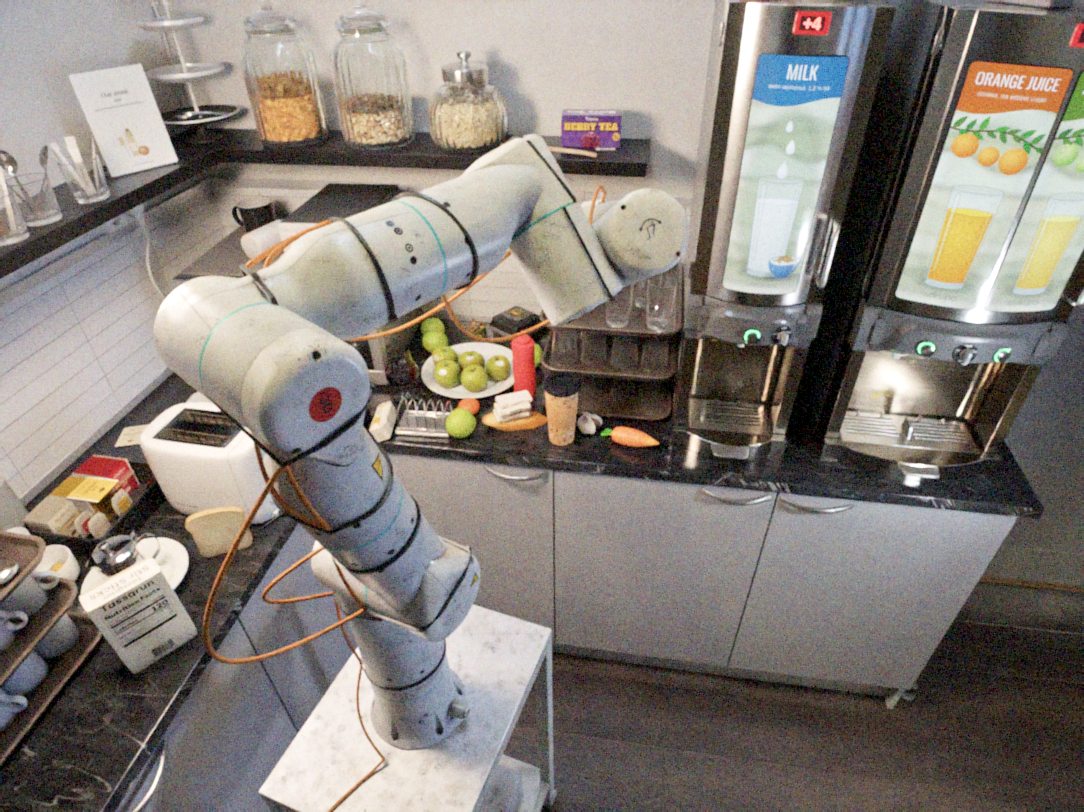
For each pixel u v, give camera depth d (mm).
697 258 1241
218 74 1652
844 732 1843
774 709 1903
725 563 1597
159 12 1579
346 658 1684
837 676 1806
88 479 1303
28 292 1317
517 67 1533
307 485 553
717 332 1291
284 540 1303
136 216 1521
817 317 1262
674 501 1498
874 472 1417
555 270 743
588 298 748
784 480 1404
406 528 677
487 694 1098
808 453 1475
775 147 1066
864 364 1456
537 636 1188
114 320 1550
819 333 1582
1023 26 916
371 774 992
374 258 569
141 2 1526
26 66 1261
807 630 1704
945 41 971
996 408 1370
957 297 1168
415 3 1482
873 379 1475
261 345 475
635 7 1418
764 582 1617
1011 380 1321
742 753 1801
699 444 1460
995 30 934
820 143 1057
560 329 1452
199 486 1244
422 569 731
